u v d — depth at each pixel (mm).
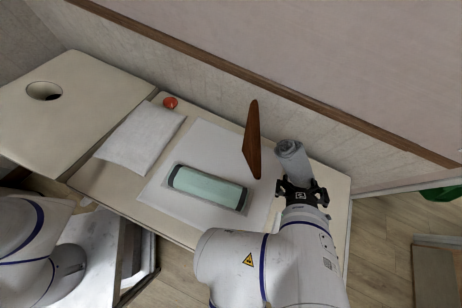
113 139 623
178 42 607
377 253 1302
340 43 419
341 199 735
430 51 363
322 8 377
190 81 795
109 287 572
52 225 448
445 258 1142
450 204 1635
